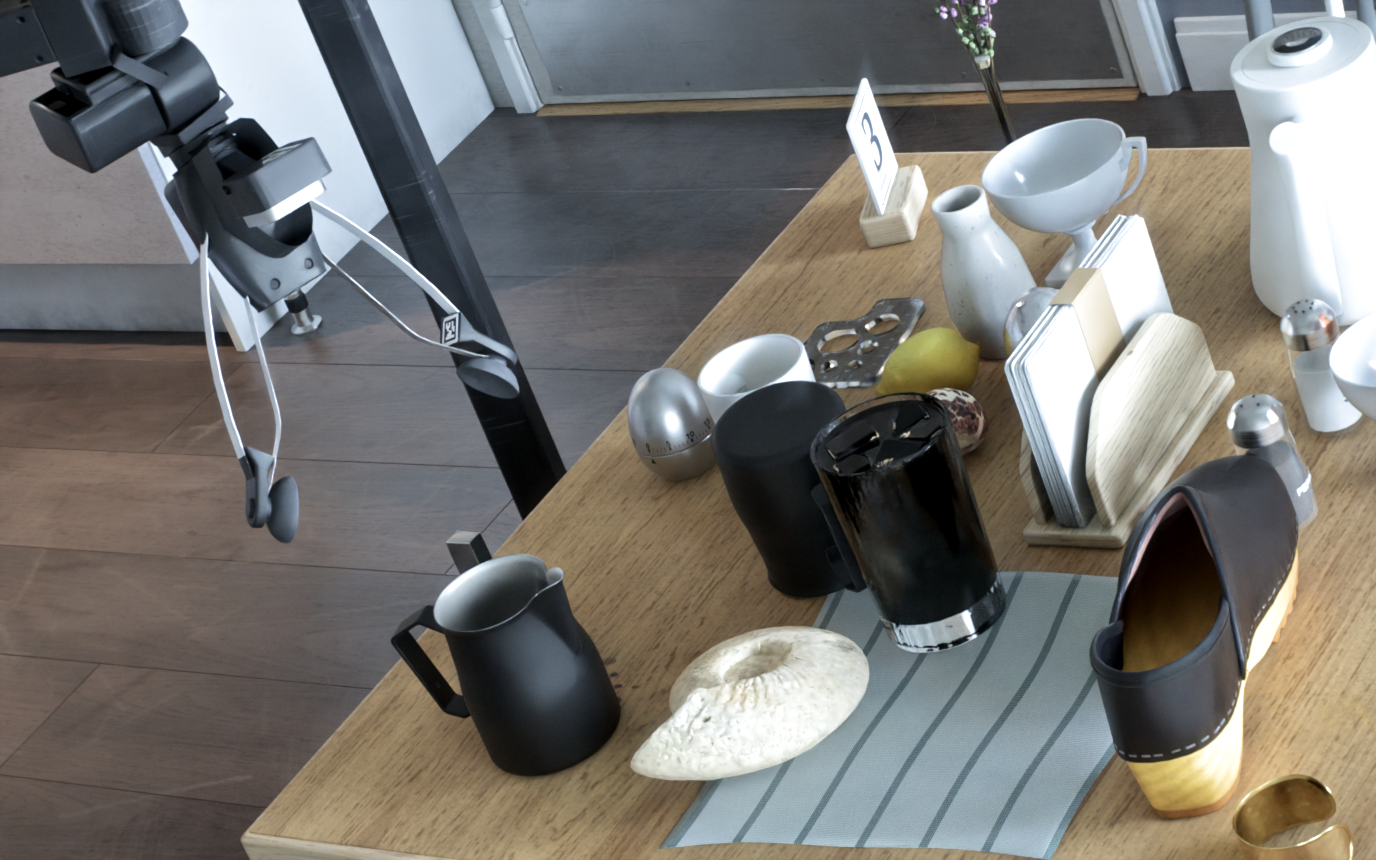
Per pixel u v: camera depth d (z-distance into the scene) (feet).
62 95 7.281
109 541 14.320
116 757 12.954
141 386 15.371
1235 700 6.606
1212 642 6.510
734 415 7.617
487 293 9.145
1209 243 8.345
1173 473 7.607
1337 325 7.432
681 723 7.148
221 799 12.496
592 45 15.939
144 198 14.954
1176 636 6.915
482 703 7.386
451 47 16.276
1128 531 7.453
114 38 7.209
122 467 14.810
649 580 7.946
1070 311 7.420
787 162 15.091
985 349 8.208
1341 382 7.131
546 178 15.733
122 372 15.545
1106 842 6.669
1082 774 6.857
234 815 12.386
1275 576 6.954
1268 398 7.194
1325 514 7.299
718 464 7.572
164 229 15.005
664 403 8.141
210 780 12.620
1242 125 14.058
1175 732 6.506
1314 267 7.547
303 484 14.176
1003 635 7.324
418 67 16.107
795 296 8.792
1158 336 7.586
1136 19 14.328
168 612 13.696
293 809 7.661
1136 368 7.515
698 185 15.188
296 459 14.370
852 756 7.154
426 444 14.111
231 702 13.005
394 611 13.153
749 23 15.399
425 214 8.950
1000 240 8.118
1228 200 8.481
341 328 15.192
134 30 7.173
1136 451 7.520
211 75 7.260
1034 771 6.915
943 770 7.016
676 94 15.861
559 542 8.205
